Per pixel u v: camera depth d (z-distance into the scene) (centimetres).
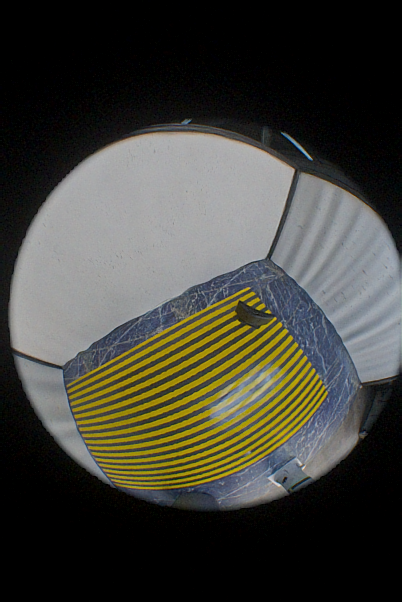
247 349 47.5
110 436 23.5
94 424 24.5
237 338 50.0
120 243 25.5
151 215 24.1
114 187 11.4
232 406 36.4
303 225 40.3
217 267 61.5
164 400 37.4
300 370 40.9
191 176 18.6
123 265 31.7
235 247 54.1
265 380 40.7
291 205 37.5
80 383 34.8
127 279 36.8
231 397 38.3
